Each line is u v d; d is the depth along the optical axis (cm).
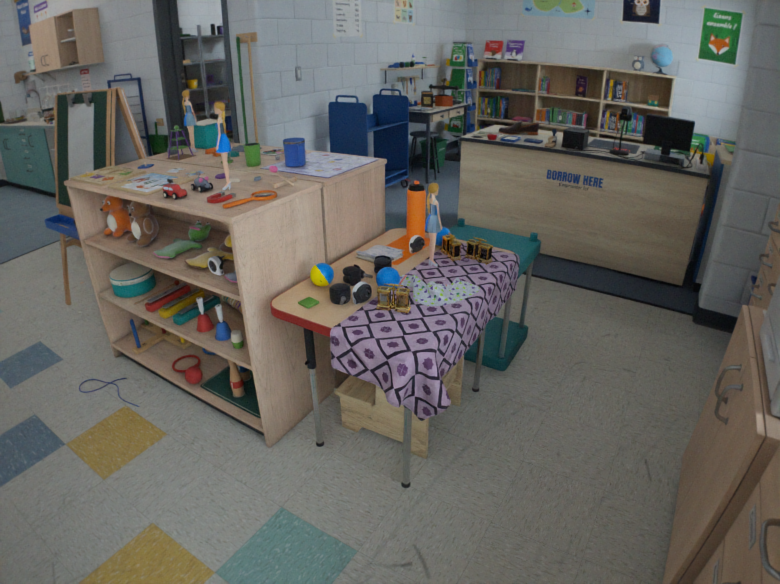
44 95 543.5
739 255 222.8
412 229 190.5
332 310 145.3
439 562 135.6
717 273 232.7
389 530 146.4
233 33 343.4
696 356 222.0
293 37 362.1
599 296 279.3
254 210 143.1
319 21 380.9
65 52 440.7
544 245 325.4
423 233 192.4
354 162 192.6
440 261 175.1
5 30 522.1
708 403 140.6
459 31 594.9
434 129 599.8
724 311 237.5
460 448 177.4
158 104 423.1
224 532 145.0
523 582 127.9
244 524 148.0
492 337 233.1
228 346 175.3
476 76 598.4
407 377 125.7
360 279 160.2
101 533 141.1
